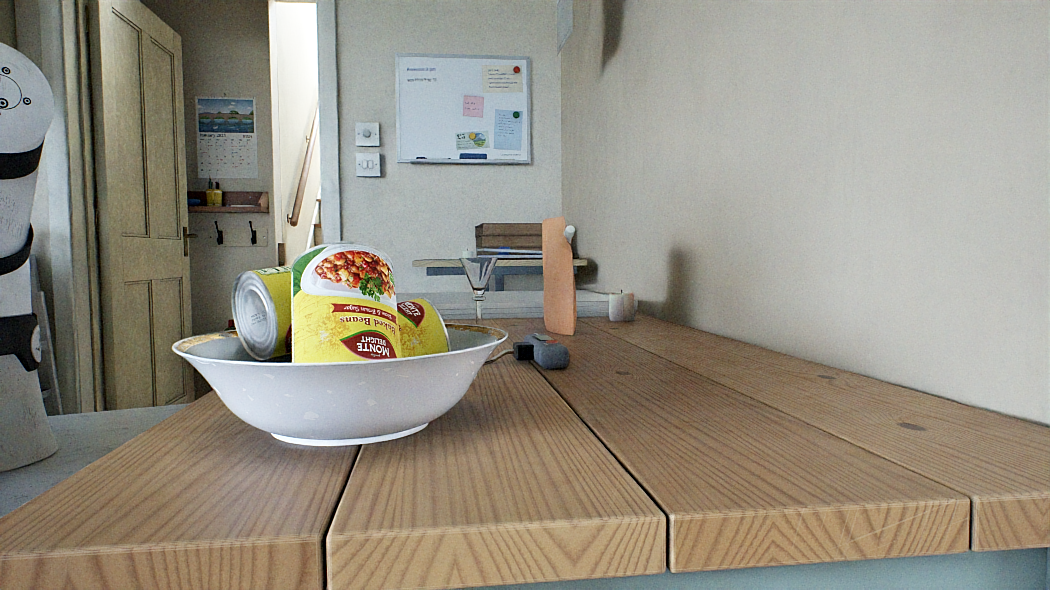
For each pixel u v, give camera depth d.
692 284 1.304
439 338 0.562
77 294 2.446
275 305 0.540
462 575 0.341
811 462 0.439
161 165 3.133
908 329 0.708
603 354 0.921
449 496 0.382
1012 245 0.579
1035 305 0.558
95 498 0.384
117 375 2.643
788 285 0.949
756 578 0.398
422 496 0.383
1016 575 0.420
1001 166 0.589
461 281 2.614
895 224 0.726
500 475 0.418
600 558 0.350
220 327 3.660
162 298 3.121
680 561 0.355
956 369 0.644
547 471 0.425
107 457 0.462
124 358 2.704
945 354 0.657
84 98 2.492
